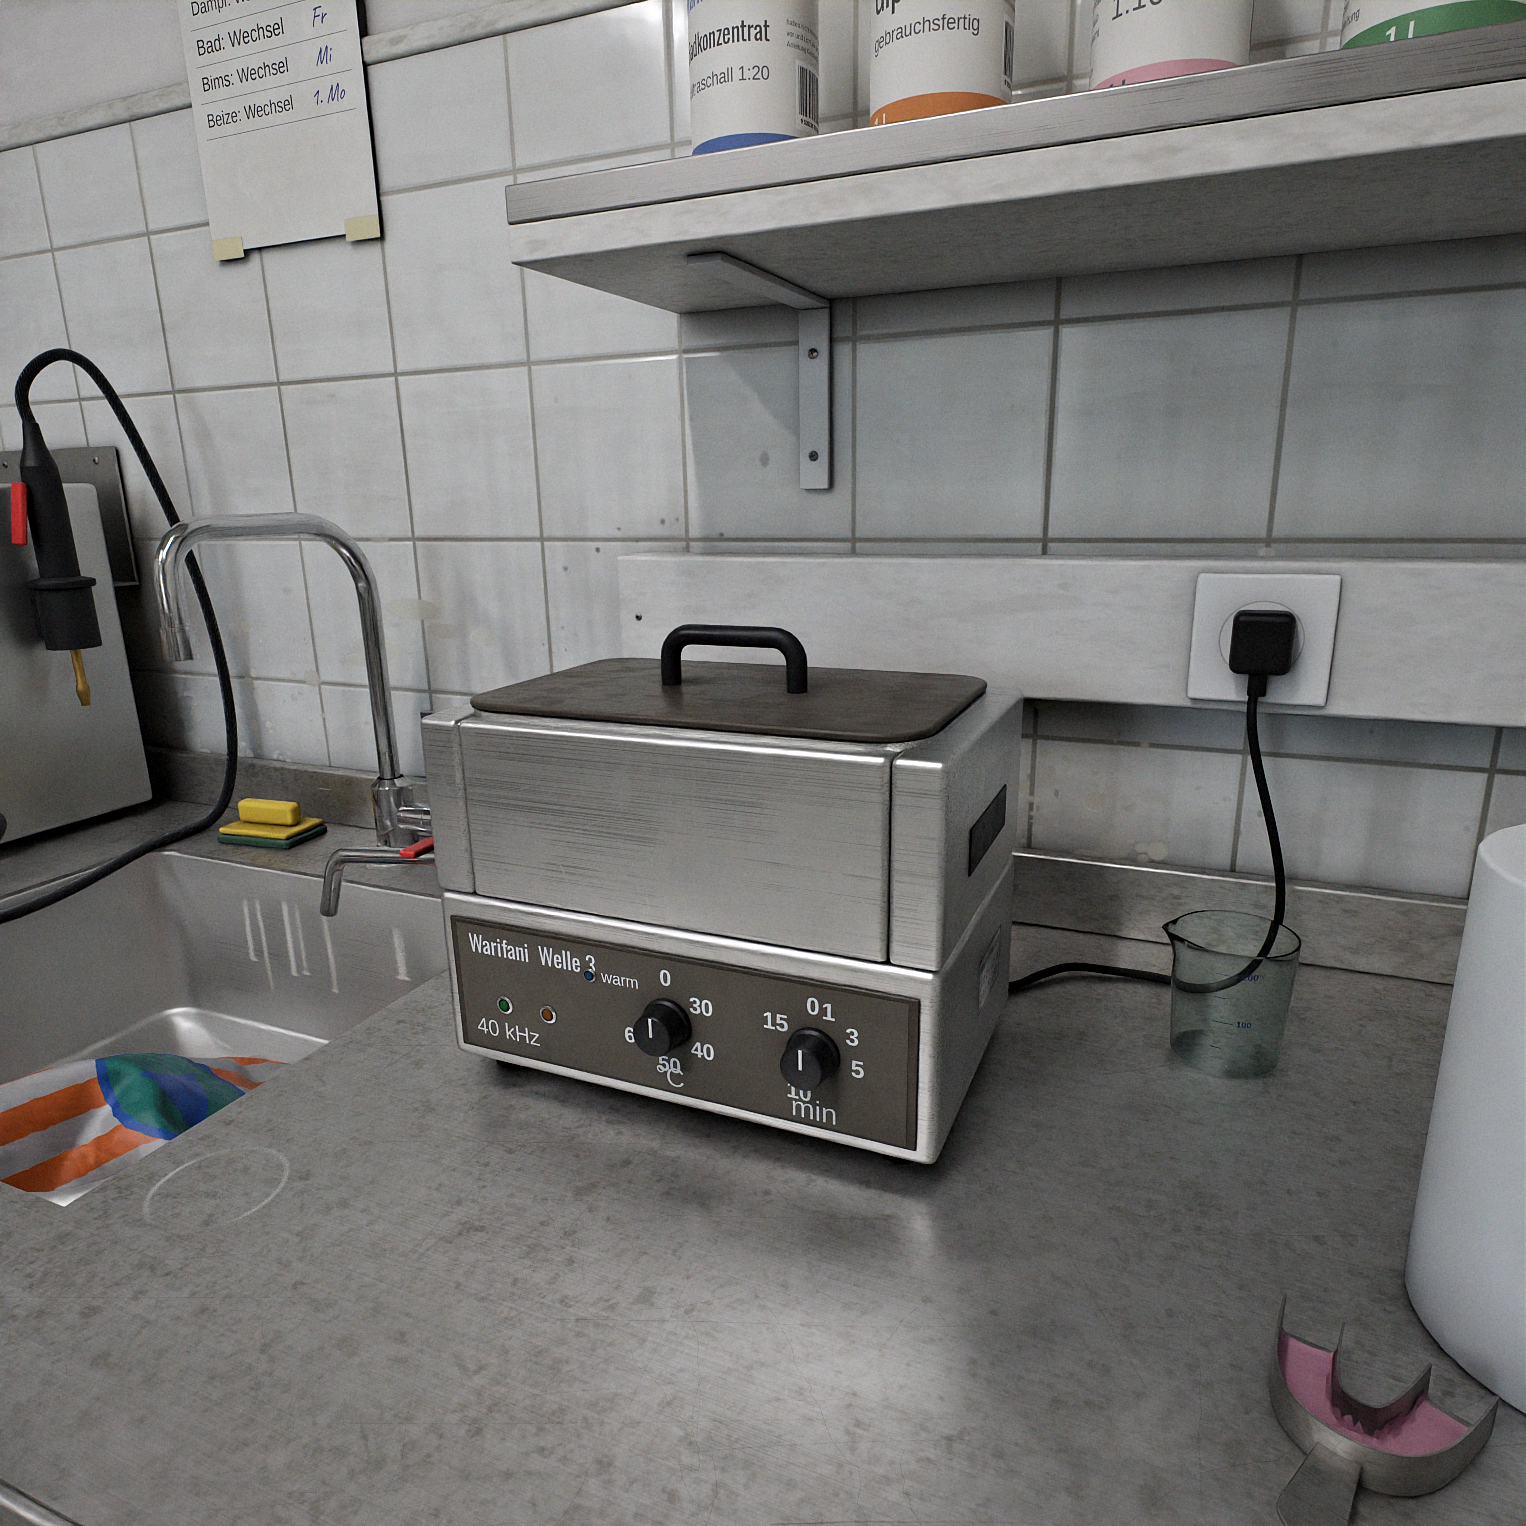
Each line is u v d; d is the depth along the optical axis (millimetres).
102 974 1019
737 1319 437
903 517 802
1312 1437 367
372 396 976
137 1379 413
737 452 844
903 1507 355
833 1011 508
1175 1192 510
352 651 1067
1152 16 532
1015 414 751
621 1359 418
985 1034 605
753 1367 413
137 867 1038
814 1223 494
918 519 798
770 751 489
